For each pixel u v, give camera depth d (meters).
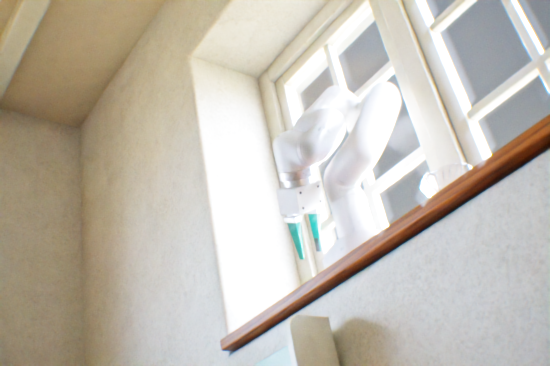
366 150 1.326
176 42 2.005
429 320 1.016
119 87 2.338
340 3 1.790
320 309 1.230
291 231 1.423
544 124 0.887
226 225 1.650
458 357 0.958
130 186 2.080
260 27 1.880
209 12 1.858
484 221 0.968
